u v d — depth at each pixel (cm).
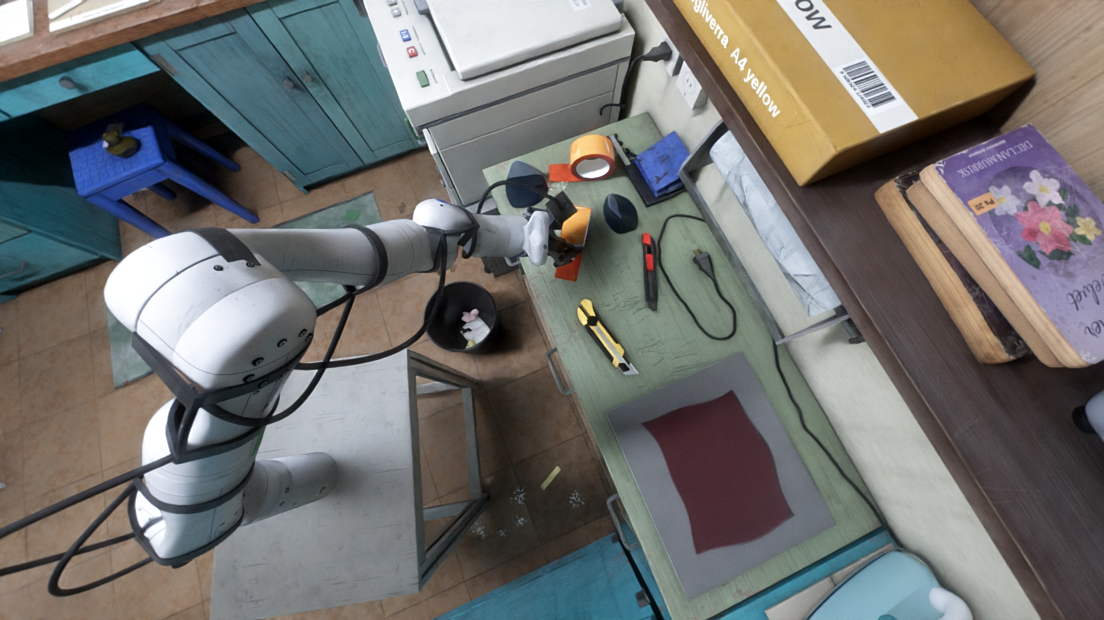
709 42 39.3
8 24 100.7
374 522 76.0
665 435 78.1
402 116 164.8
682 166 70.4
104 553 142.7
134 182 140.6
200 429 30.6
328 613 137.8
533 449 153.3
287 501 64.1
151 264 24.6
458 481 150.1
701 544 72.8
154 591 139.4
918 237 32.8
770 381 82.1
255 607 71.9
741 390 80.8
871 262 33.8
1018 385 30.8
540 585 122.8
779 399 81.1
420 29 85.8
